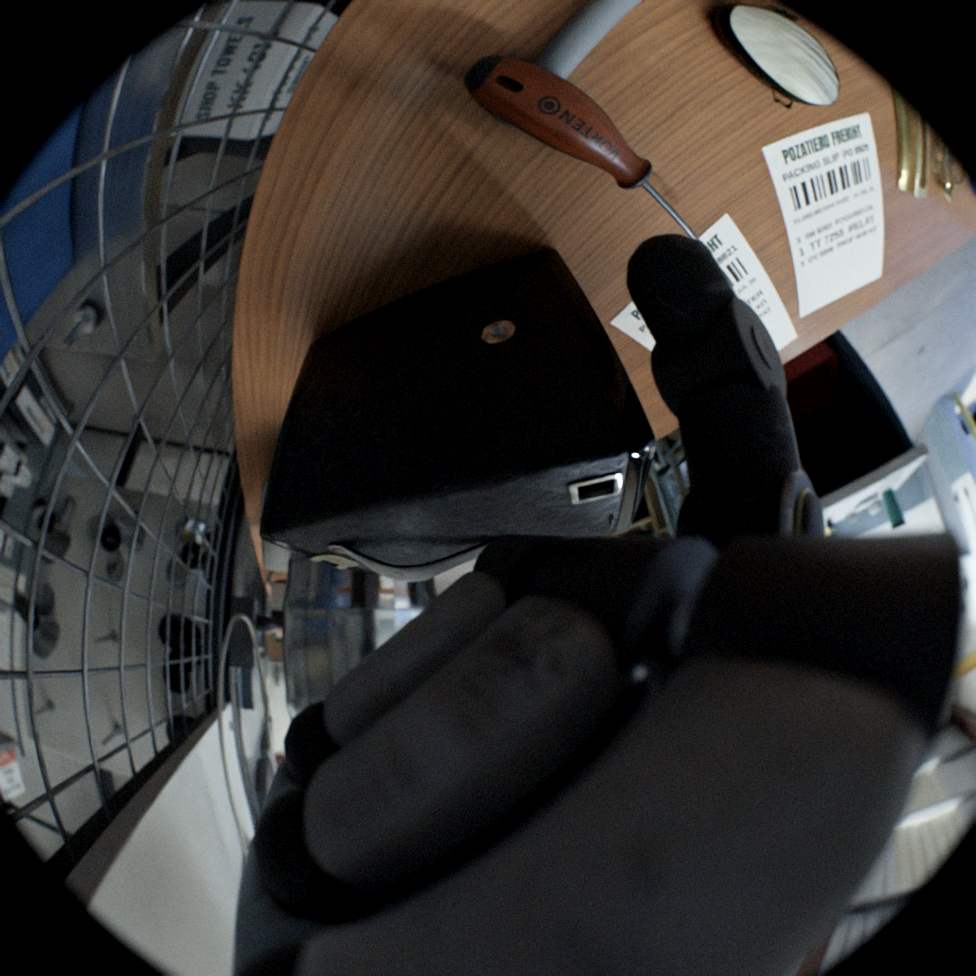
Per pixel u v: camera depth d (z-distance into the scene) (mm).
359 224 107
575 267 143
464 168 90
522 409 97
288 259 113
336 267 125
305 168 73
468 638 55
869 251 73
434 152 81
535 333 108
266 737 709
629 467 91
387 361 128
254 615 413
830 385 961
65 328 77
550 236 125
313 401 135
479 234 123
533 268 126
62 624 492
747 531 51
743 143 56
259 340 152
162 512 1066
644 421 83
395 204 102
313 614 246
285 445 131
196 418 213
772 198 78
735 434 52
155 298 125
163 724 702
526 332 109
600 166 73
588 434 87
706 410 56
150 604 145
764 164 62
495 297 124
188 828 68
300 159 68
